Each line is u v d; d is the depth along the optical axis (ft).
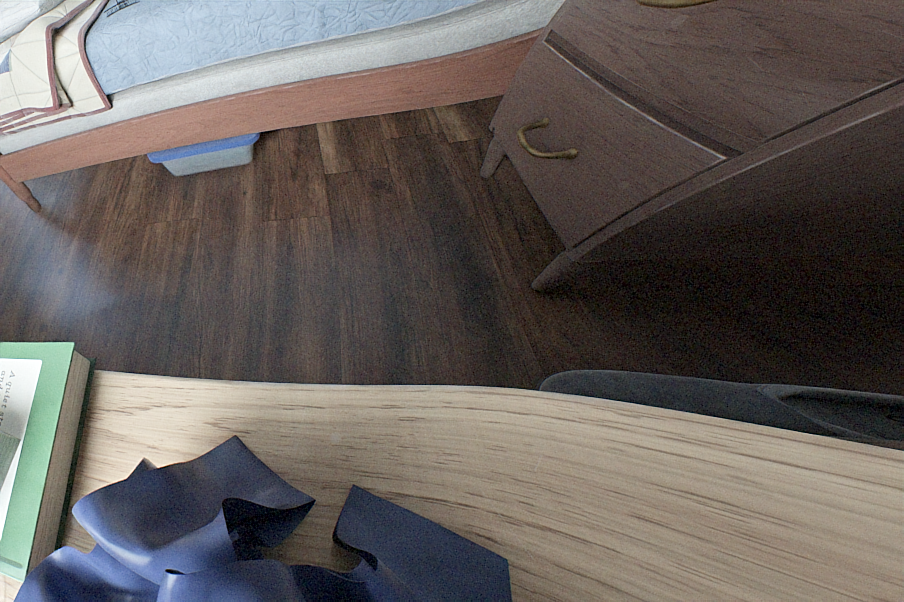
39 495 0.695
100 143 4.171
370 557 0.401
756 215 1.479
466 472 0.478
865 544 0.386
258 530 0.529
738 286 1.907
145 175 4.922
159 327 3.615
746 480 0.409
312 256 3.243
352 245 3.101
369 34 2.573
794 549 0.389
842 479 0.402
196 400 0.772
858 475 0.402
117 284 4.148
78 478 0.791
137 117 3.798
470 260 2.499
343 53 2.684
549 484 0.440
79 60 3.337
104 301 4.104
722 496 0.407
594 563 0.405
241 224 3.805
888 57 1.184
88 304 4.186
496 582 0.415
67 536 0.724
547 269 2.044
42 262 4.935
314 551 0.519
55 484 0.751
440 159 3.048
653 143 1.507
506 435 0.479
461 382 2.145
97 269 4.409
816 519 0.394
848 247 1.562
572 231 1.818
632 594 0.393
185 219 4.196
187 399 0.783
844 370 1.715
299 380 2.748
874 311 1.783
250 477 0.607
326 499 0.556
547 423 0.467
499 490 0.454
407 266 2.753
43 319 4.379
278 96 3.126
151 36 3.029
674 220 1.534
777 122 1.289
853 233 1.510
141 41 3.090
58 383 0.824
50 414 0.789
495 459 0.471
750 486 0.407
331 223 3.315
